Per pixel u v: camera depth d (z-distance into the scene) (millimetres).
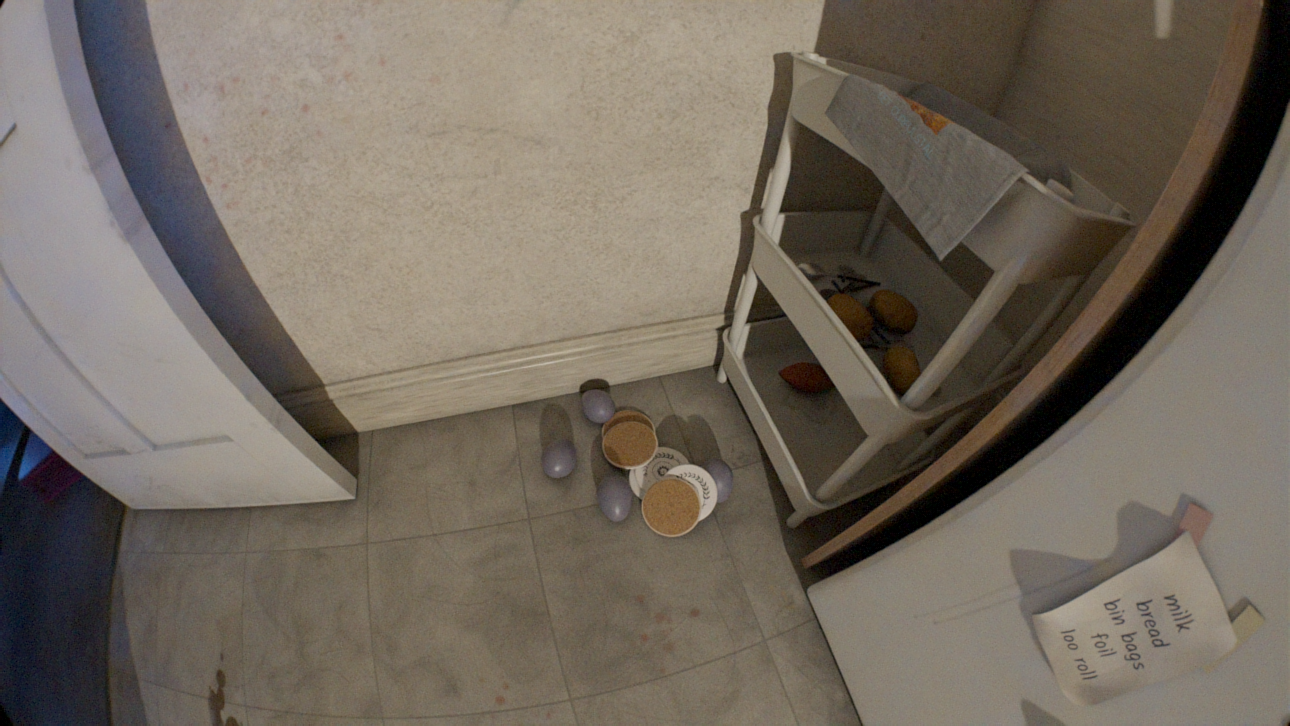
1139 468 127
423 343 629
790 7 385
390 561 560
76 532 322
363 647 455
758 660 510
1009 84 513
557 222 548
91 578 284
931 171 265
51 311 149
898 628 349
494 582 567
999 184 212
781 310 832
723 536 648
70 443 263
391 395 667
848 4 387
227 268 390
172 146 241
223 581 447
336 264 469
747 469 734
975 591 253
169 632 329
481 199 485
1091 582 149
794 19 398
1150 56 214
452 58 342
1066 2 309
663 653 516
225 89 241
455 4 298
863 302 601
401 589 533
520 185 489
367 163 391
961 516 274
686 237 635
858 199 667
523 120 425
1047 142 486
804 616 556
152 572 388
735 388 780
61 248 129
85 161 104
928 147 260
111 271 181
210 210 325
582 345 734
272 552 516
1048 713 149
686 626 546
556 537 628
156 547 426
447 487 665
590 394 758
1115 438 145
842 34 422
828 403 777
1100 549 147
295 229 406
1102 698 105
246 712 305
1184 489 94
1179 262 207
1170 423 108
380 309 551
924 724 286
